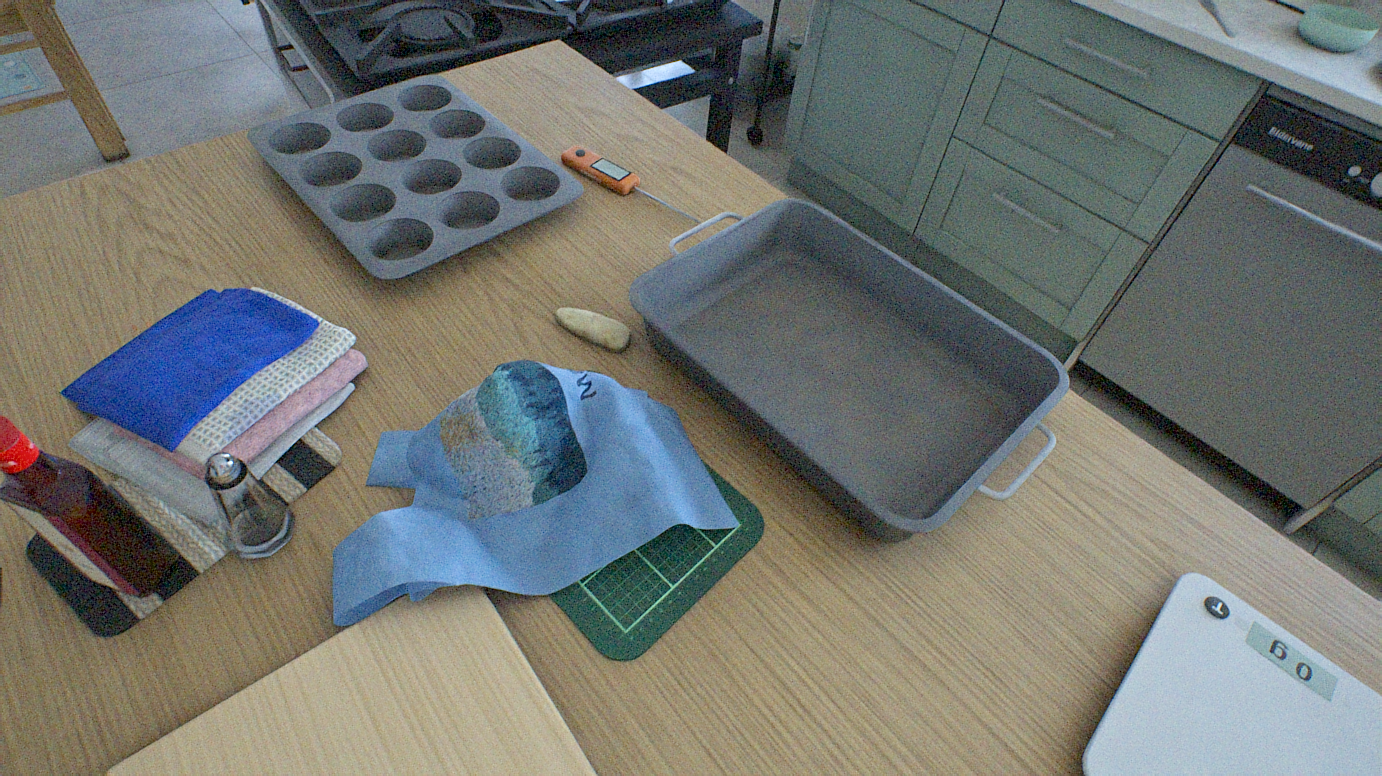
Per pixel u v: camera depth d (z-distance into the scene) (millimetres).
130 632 516
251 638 519
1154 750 499
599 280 799
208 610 530
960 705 527
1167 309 1695
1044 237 1856
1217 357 1658
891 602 575
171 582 538
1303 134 1360
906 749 504
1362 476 1562
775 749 498
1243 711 521
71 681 492
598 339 725
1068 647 562
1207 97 1453
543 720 482
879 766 495
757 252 821
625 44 1419
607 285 795
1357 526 1655
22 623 514
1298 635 583
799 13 2853
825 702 521
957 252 2070
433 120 935
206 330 664
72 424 626
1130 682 529
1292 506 1760
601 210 883
